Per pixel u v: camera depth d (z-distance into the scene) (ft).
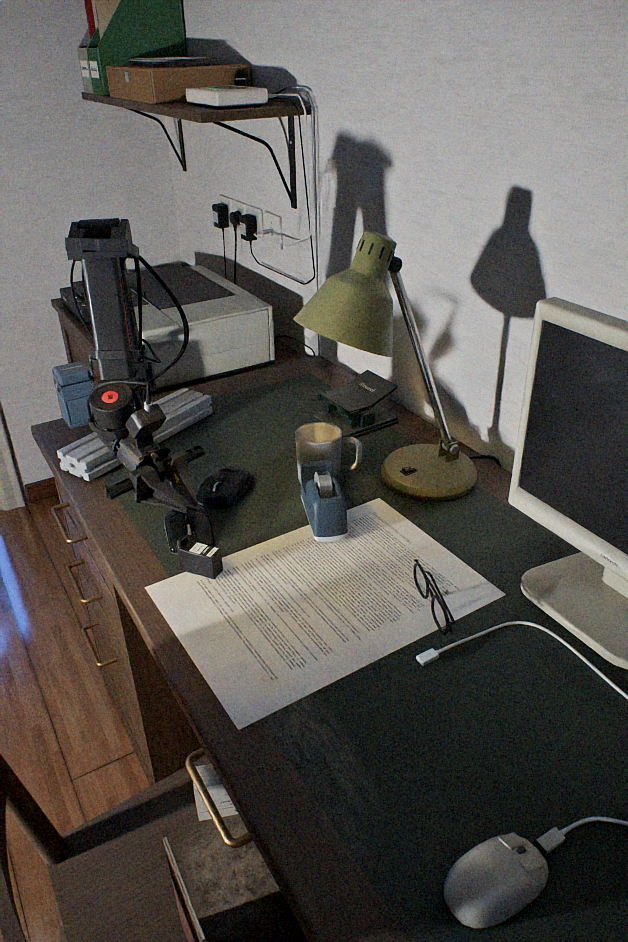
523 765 2.541
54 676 6.204
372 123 4.549
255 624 3.175
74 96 6.956
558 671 2.910
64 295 7.246
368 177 4.742
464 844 2.298
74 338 7.217
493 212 3.872
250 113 4.882
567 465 3.107
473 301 4.204
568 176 3.397
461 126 3.898
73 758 5.491
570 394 2.980
